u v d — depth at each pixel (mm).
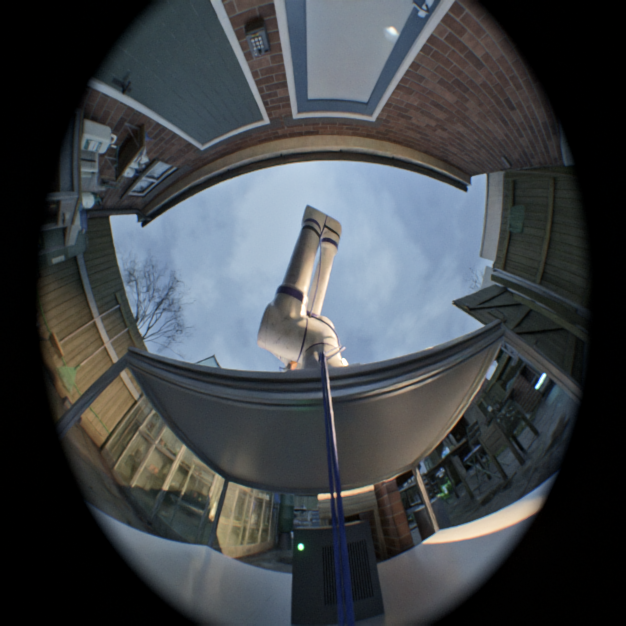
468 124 556
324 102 872
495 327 275
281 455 436
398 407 341
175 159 935
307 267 583
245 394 246
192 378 265
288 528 1487
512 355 1260
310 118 1066
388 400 321
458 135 754
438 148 1123
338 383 267
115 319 996
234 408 320
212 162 1354
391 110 847
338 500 87
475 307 1048
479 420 2523
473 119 471
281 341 429
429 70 352
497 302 954
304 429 350
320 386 265
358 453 453
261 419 333
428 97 559
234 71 444
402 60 377
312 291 743
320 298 740
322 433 362
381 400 317
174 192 1396
